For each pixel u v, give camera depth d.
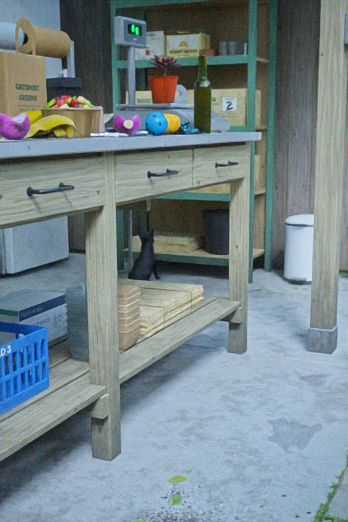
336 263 2.883
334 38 2.687
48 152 1.568
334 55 2.699
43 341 1.930
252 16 3.911
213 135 2.385
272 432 2.193
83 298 2.653
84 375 2.051
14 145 1.462
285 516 1.725
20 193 1.537
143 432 2.198
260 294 3.955
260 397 2.472
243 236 2.828
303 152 4.401
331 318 2.898
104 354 1.946
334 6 2.665
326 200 2.815
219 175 2.534
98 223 1.876
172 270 4.612
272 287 4.121
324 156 2.786
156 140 2.021
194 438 2.154
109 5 4.750
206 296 2.976
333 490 1.836
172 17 4.499
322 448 2.083
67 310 2.520
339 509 1.754
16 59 2.018
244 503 1.785
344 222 4.378
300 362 2.830
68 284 4.228
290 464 1.987
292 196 4.482
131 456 2.040
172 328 2.515
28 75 2.079
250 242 4.165
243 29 4.327
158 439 2.149
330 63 2.710
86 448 2.092
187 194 4.270
